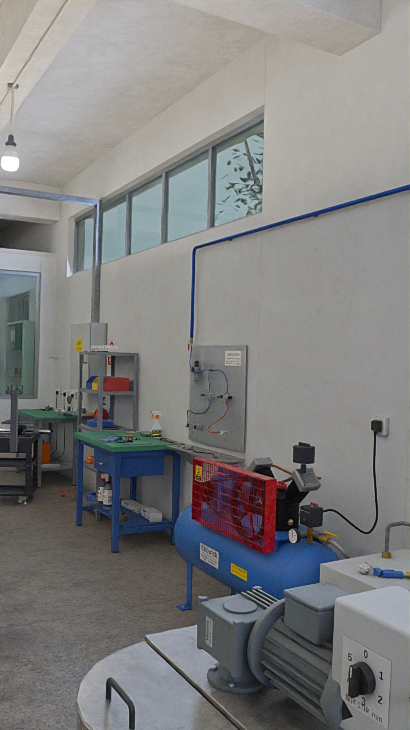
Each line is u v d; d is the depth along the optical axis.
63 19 3.212
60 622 3.484
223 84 4.648
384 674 0.803
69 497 6.627
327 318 3.607
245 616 1.089
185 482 5.055
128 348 6.106
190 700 1.064
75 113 5.637
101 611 3.660
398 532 3.112
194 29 4.121
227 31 4.136
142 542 5.081
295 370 3.855
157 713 1.021
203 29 4.118
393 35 3.181
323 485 3.610
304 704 0.965
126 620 3.543
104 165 6.779
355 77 3.425
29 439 6.193
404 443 3.093
